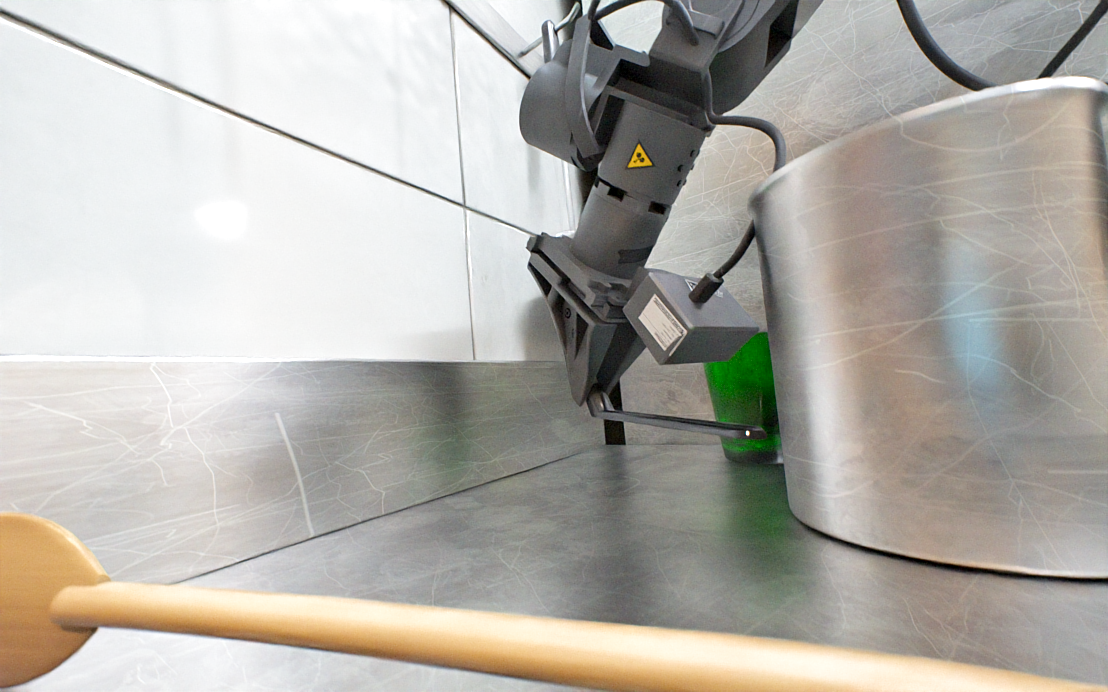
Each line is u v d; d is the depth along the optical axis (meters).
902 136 0.161
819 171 0.179
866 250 0.167
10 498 0.164
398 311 0.343
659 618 0.134
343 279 0.307
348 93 0.328
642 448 0.484
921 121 0.157
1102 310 0.147
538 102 0.303
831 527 0.182
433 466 0.320
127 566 0.185
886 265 0.163
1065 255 0.147
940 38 0.391
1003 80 0.369
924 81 0.395
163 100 0.236
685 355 0.259
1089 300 0.147
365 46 0.345
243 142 0.264
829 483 0.181
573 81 0.286
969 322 0.151
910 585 0.142
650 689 0.088
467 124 0.435
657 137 0.269
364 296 0.319
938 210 0.155
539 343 0.493
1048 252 0.147
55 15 0.209
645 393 0.533
